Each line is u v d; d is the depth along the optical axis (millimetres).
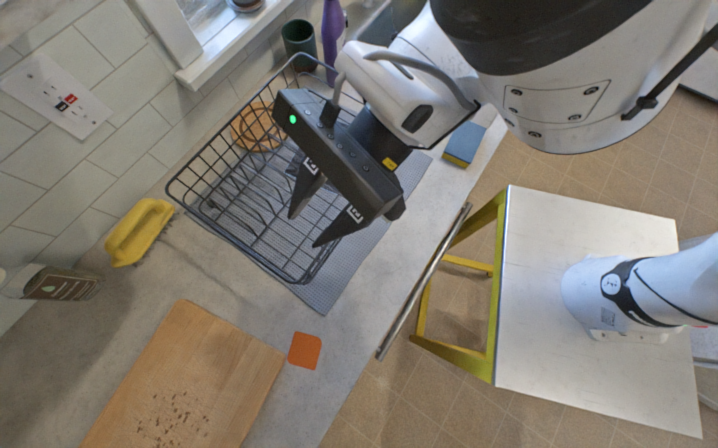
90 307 559
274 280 580
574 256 623
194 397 493
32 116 404
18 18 155
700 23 112
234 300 567
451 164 672
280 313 560
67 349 534
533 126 164
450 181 657
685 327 579
